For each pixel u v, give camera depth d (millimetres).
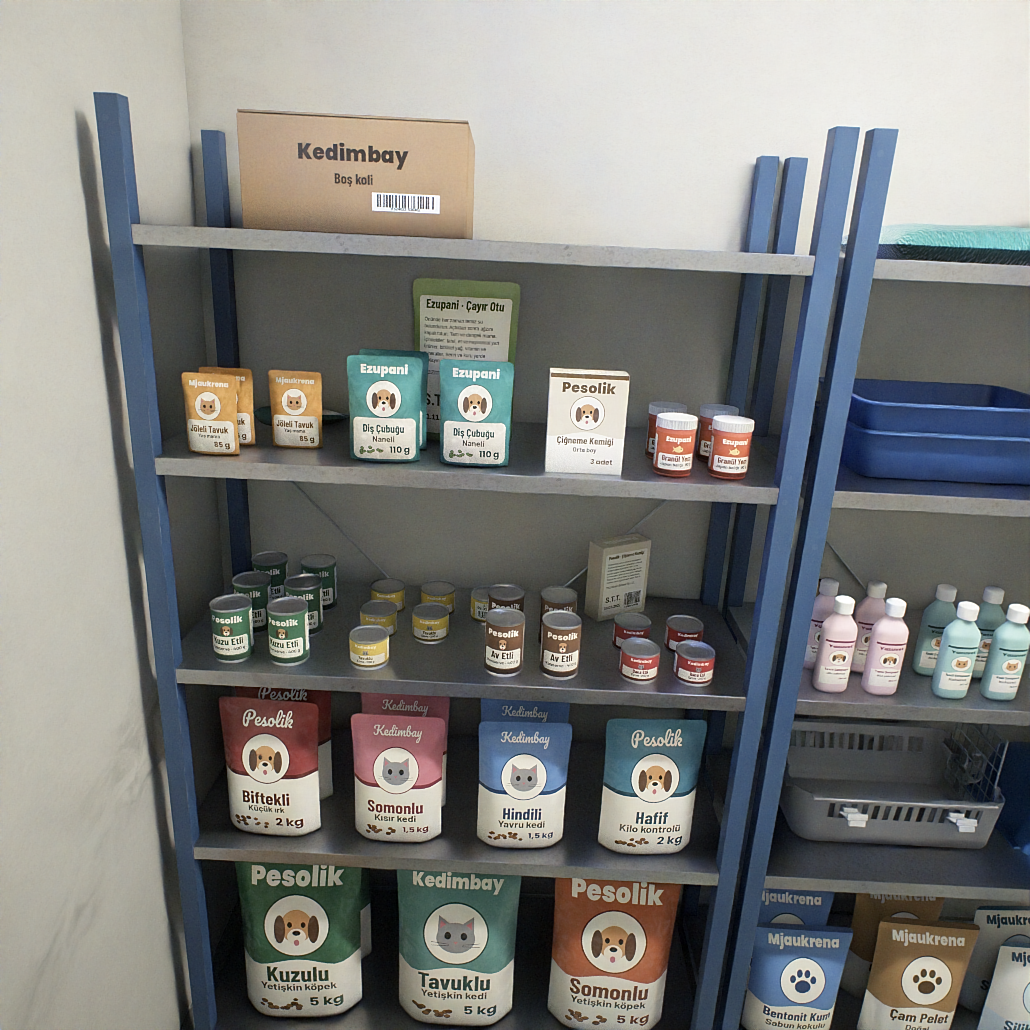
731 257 1234
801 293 1679
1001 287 1667
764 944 1755
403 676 1493
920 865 1650
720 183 1616
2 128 1043
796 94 1562
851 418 1466
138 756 1516
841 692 1508
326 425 1643
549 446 1364
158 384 1524
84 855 1338
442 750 1606
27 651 1153
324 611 1731
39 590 1174
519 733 1588
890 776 1913
